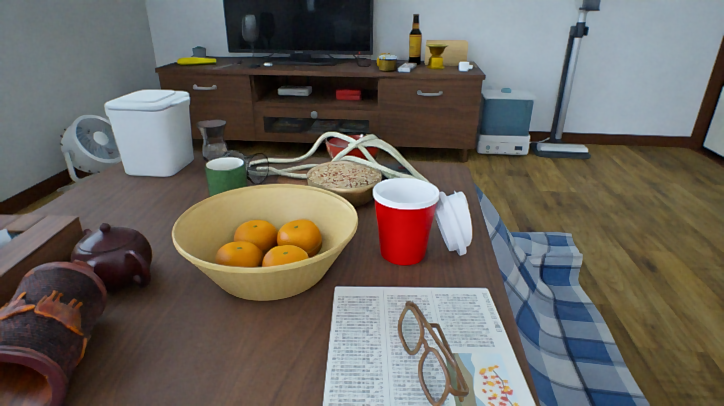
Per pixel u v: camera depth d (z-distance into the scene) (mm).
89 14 2004
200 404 428
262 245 628
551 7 2194
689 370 977
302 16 2156
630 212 1681
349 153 906
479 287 600
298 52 2229
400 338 496
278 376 460
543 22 2225
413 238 619
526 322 988
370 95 2298
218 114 2174
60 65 1854
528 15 2220
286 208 705
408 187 670
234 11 2184
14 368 442
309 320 538
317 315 547
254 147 2377
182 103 955
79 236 652
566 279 1214
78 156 1708
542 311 1094
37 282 463
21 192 1693
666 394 918
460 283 608
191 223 620
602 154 2284
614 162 2177
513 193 1838
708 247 1450
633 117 2362
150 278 569
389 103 2054
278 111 2133
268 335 515
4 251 561
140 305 563
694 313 1151
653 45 2210
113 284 570
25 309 421
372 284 605
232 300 573
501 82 2367
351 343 495
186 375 461
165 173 943
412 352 467
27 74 1697
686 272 1320
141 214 791
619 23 2188
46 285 461
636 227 1573
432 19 2279
